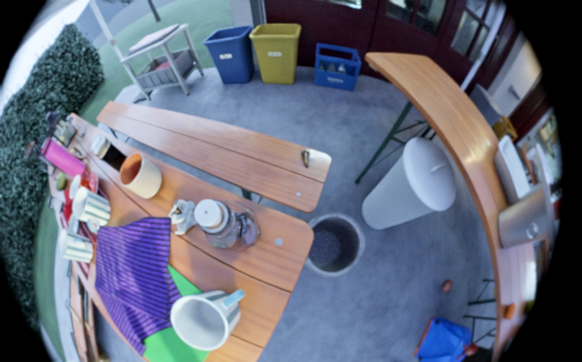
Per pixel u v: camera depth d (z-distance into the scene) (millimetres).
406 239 938
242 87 1631
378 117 1371
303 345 729
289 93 1538
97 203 289
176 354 194
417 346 549
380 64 516
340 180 1156
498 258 173
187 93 1645
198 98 1633
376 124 1338
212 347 143
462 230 864
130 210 339
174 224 320
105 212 317
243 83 1649
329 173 1182
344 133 1312
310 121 1379
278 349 727
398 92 1526
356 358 629
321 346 713
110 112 1085
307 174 675
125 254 288
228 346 215
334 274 662
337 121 1366
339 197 1108
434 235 908
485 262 655
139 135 862
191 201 339
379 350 624
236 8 1151
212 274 278
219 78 1753
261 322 237
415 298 746
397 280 834
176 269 282
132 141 1501
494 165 301
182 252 296
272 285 269
